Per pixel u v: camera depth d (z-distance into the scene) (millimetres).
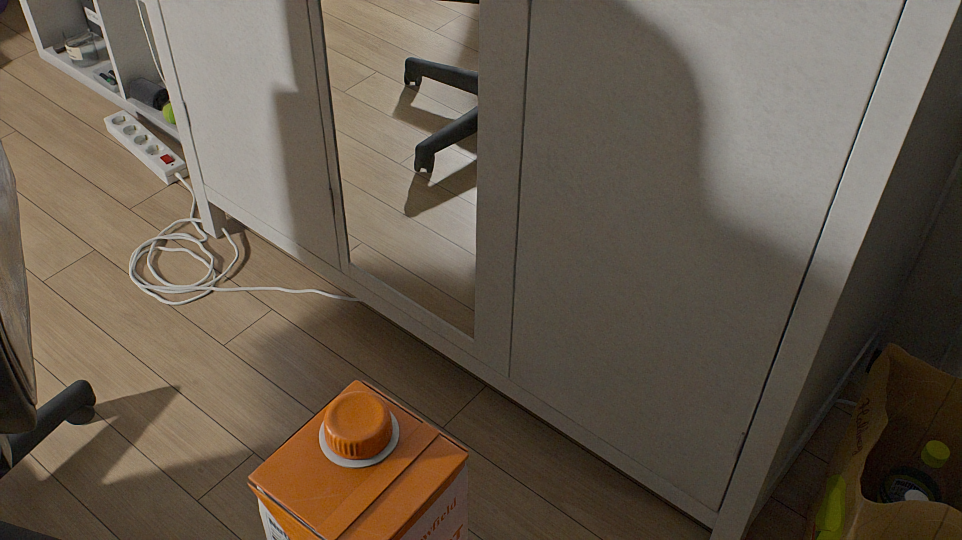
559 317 1382
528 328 1450
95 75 2398
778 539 1540
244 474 1612
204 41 1605
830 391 1516
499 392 1745
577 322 1360
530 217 1298
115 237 2028
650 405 1357
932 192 1344
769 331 1125
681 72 1000
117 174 2179
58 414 1595
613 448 1480
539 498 1587
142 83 2281
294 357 1798
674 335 1239
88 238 2024
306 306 1892
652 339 1273
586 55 1072
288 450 371
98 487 1590
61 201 2108
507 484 1606
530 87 1159
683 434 1344
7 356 1005
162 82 2380
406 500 356
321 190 1626
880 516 1173
